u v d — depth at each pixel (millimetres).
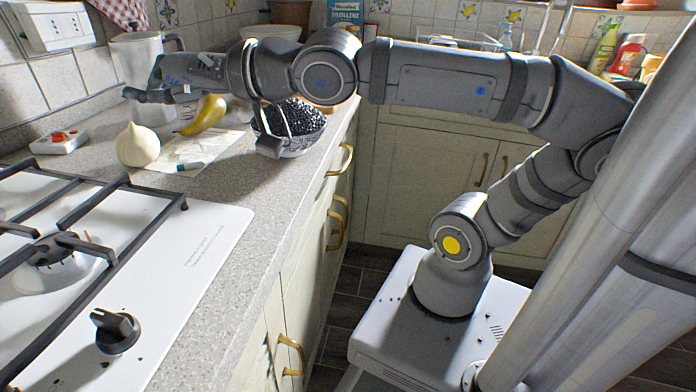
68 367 242
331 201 896
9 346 254
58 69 617
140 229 388
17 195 435
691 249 292
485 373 434
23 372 237
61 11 572
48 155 549
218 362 263
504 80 275
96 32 686
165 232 387
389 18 1486
